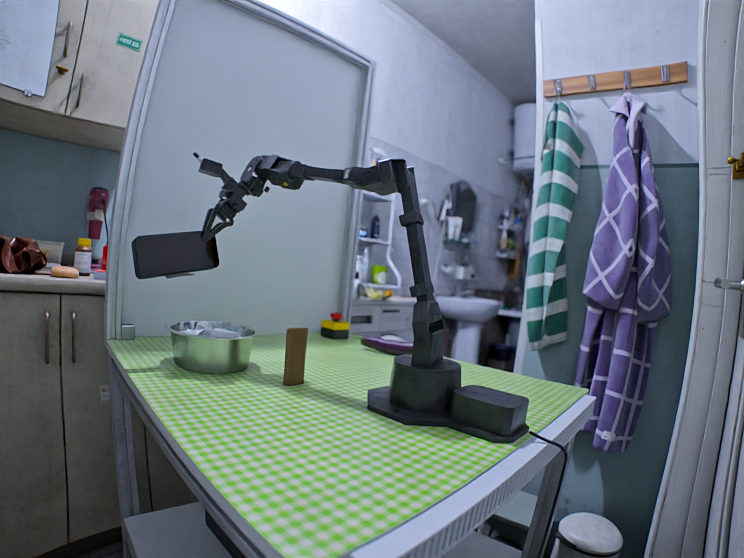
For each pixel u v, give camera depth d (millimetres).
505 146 3838
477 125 3402
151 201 943
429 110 2868
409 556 302
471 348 3004
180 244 762
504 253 3698
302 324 1345
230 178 827
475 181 3419
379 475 432
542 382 925
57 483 830
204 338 710
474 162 3390
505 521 1067
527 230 4253
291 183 850
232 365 764
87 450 892
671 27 983
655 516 713
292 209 1280
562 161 1161
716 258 671
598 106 1166
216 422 518
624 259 977
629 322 993
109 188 1374
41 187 1168
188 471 452
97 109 1009
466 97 3246
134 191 904
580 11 1190
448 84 3036
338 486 397
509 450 519
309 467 433
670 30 985
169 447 504
